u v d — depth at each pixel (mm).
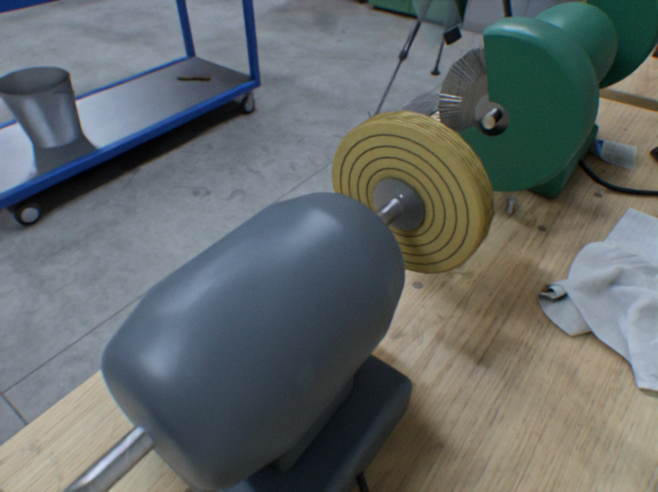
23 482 381
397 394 385
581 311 485
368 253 292
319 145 2405
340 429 361
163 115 2286
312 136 2472
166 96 2438
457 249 394
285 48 3389
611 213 638
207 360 229
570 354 472
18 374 1421
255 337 238
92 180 2164
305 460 344
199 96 2441
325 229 289
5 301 1630
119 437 407
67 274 1725
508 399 435
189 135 2472
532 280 546
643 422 420
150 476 384
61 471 387
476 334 489
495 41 475
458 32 528
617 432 413
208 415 223
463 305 517
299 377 247
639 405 432
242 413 230
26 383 1399
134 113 2298
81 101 2387
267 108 2703
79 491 228
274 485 331
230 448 230
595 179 675
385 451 399
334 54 3311
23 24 3700
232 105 2728
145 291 1665
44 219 1956
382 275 296
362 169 414
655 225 619
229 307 242
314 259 274
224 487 247
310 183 2157
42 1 1617
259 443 239
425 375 453
